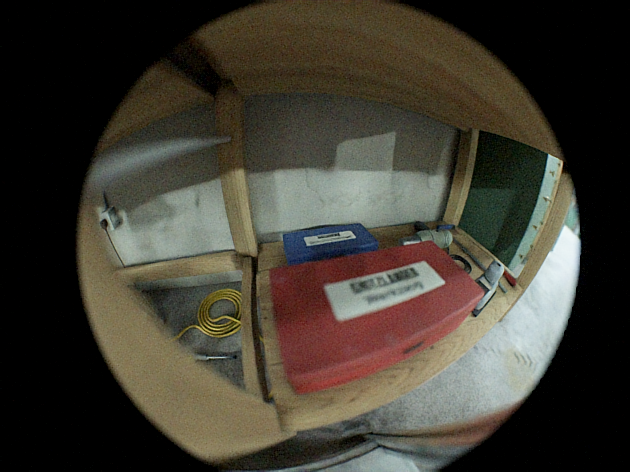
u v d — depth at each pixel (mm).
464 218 860
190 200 497
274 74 210
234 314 593
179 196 473
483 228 737
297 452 228
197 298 624
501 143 496
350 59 157
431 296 282
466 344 303
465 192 715
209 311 583
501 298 400
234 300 637
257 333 394
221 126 337
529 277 385
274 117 453
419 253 387
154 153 82
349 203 700
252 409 128
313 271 333
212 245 614
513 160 463
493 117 203
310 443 255
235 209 472
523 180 441
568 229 2338
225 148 373
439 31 51
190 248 585
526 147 367
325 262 355
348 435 278
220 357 430
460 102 216
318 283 309
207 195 514
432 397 341
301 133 507
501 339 441
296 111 461
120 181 324
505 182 546
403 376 270
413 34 70
